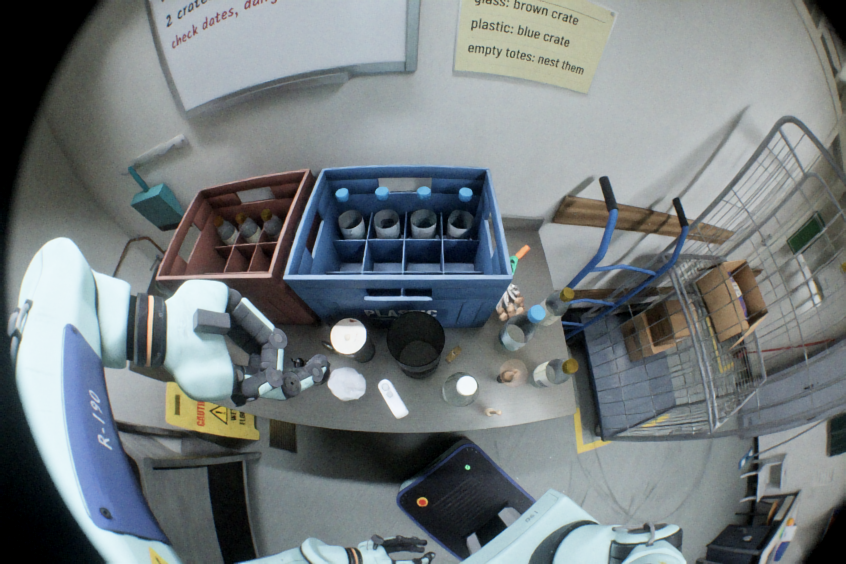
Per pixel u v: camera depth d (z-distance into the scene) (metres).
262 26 0.232
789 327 1.030
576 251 1.023
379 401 0.547
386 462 1.134
